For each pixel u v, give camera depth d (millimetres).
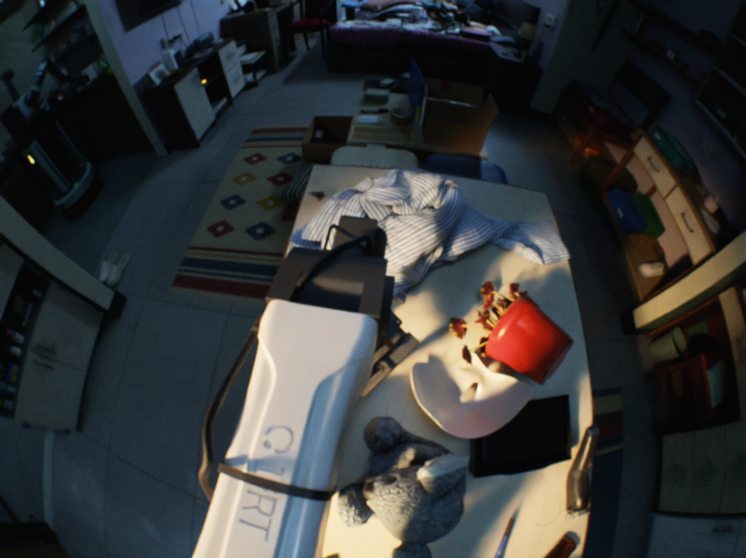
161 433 941
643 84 1256
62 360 811
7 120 622
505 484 340
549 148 1970
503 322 374
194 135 1787
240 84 2224
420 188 447
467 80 2439
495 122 2096
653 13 755
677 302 826
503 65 1848
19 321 646
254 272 1351
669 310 875
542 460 345
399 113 1232
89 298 979
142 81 1341
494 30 2223
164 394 1033
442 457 247
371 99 1317
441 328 473
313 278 165
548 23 1476
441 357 448
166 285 1307
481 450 354
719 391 552
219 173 1727
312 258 176
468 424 347
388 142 1135
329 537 304
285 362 124
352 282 164
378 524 317
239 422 104
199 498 819
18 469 536
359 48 2260
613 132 1455
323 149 1548
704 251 701
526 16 1745
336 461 111
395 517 200
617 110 1553
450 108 953
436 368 435
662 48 835
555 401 392
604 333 1200
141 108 1446
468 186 642
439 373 430
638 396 1009
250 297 1285
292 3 2363
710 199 732
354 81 2392
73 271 866
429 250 441
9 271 514
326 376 121
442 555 286
